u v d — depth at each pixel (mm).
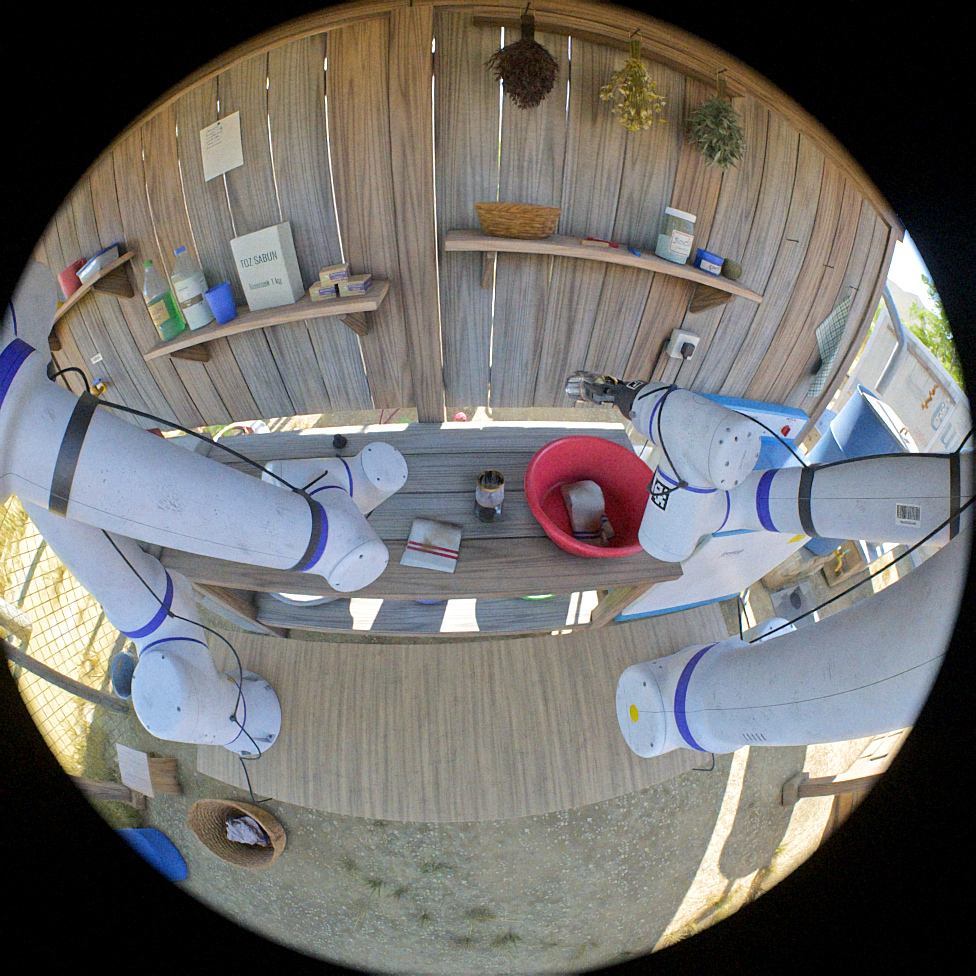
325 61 229
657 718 333
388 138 439
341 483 529
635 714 389
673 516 421
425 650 639
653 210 561
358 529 440
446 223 619
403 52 245
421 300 760
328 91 306
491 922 501
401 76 302
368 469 548
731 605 1446
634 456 821
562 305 794
